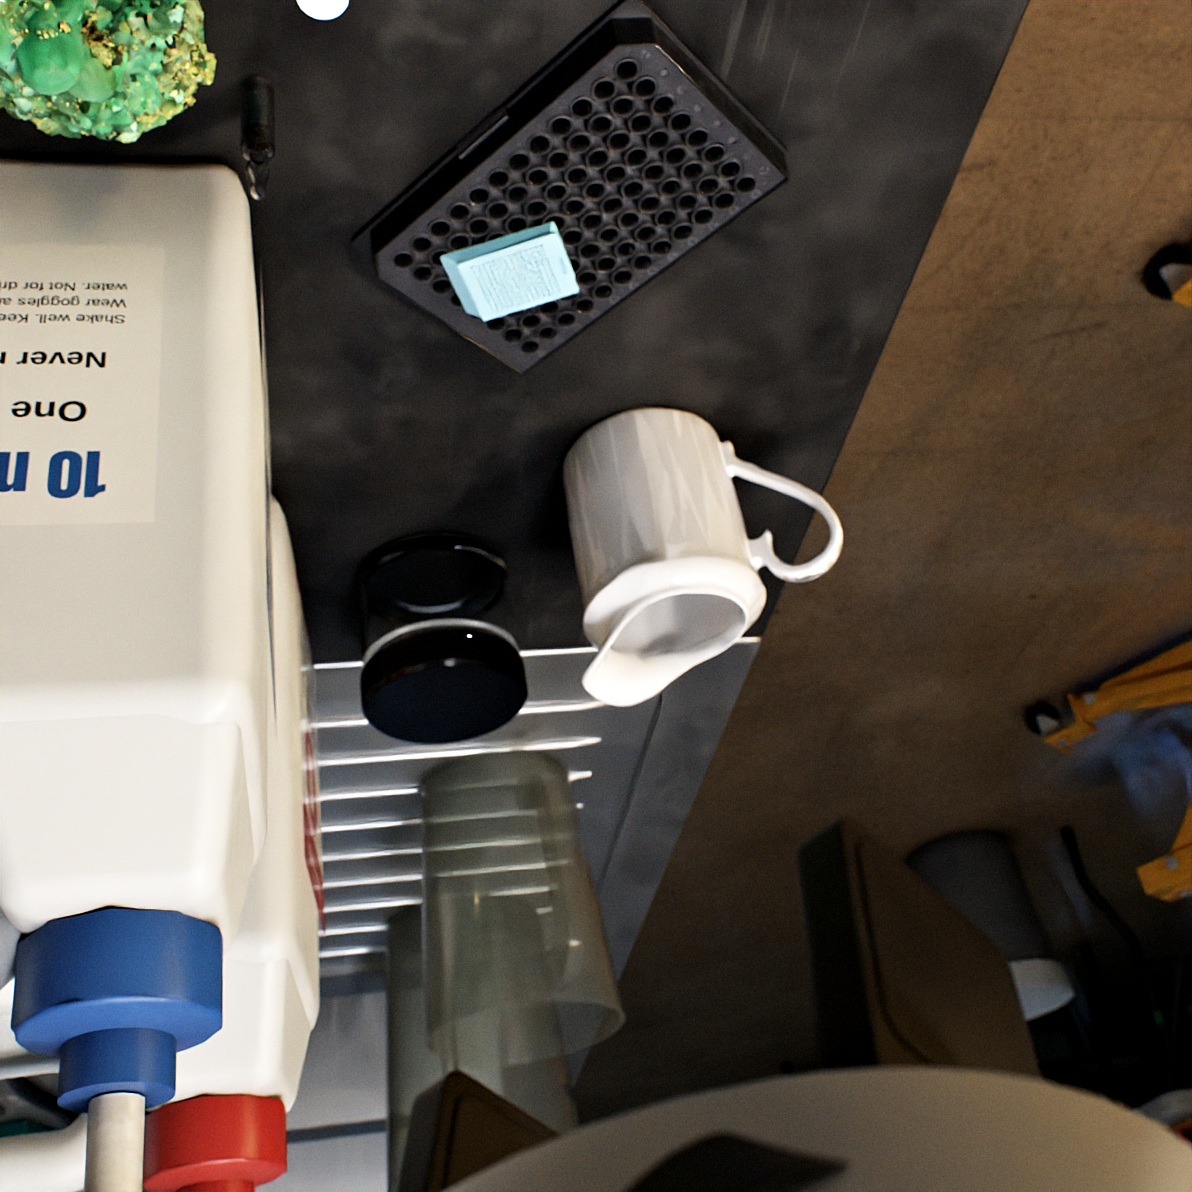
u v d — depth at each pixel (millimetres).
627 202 453
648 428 546
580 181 439
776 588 685
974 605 2527
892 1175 62
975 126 460
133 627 321
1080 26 1502
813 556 2310
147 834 311
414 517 594
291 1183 1849
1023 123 1603
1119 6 1488
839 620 2501
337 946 1027
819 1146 64
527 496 593
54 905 308
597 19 406
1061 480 2229
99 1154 297
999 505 2263
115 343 367
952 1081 68
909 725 2912
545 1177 71
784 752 2933
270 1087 454
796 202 476
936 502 2229
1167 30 1523
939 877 3443
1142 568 2503
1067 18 1491
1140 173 1695
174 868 312
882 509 2223
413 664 564
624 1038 4618
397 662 568
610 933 1074
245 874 366
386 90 415
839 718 2836
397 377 520
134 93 353
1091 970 4435
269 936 450
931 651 2651
